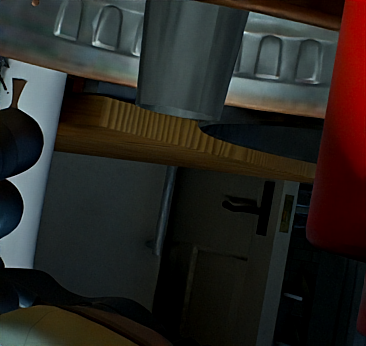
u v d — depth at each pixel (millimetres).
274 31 498
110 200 2552
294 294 7047
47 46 487
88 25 495
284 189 2486
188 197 2913
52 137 832
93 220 2535
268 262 2484
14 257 813
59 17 487
